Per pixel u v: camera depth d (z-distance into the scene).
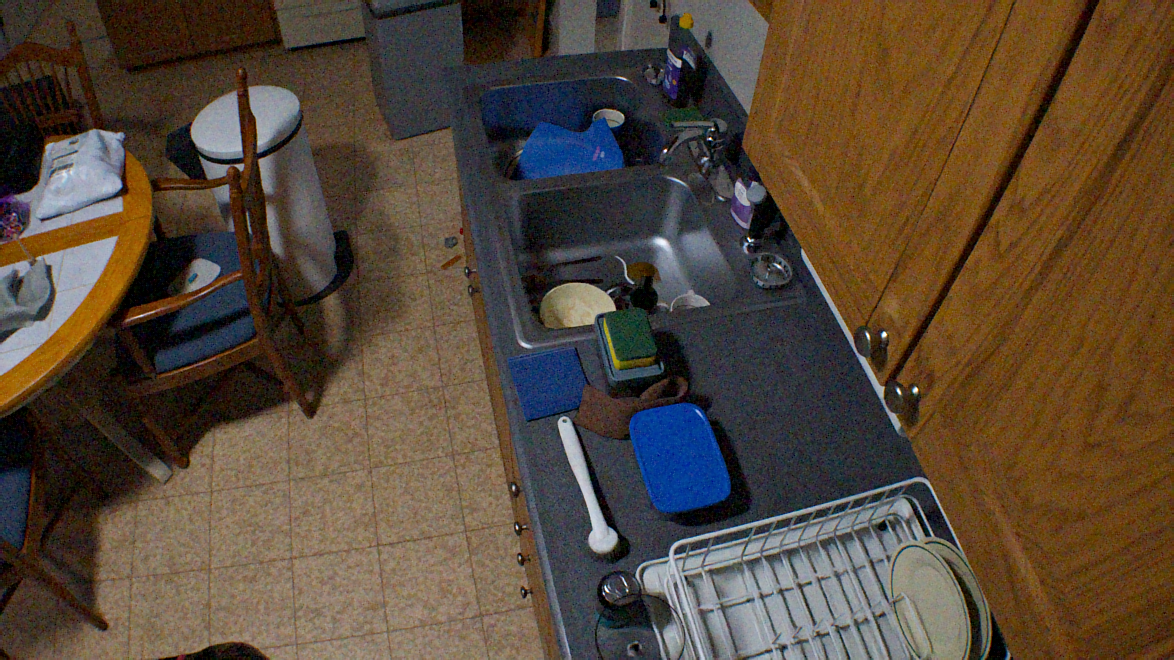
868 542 1.034
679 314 1.315
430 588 1.867
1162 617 0.352
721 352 1.267
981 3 0.446
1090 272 0.396
